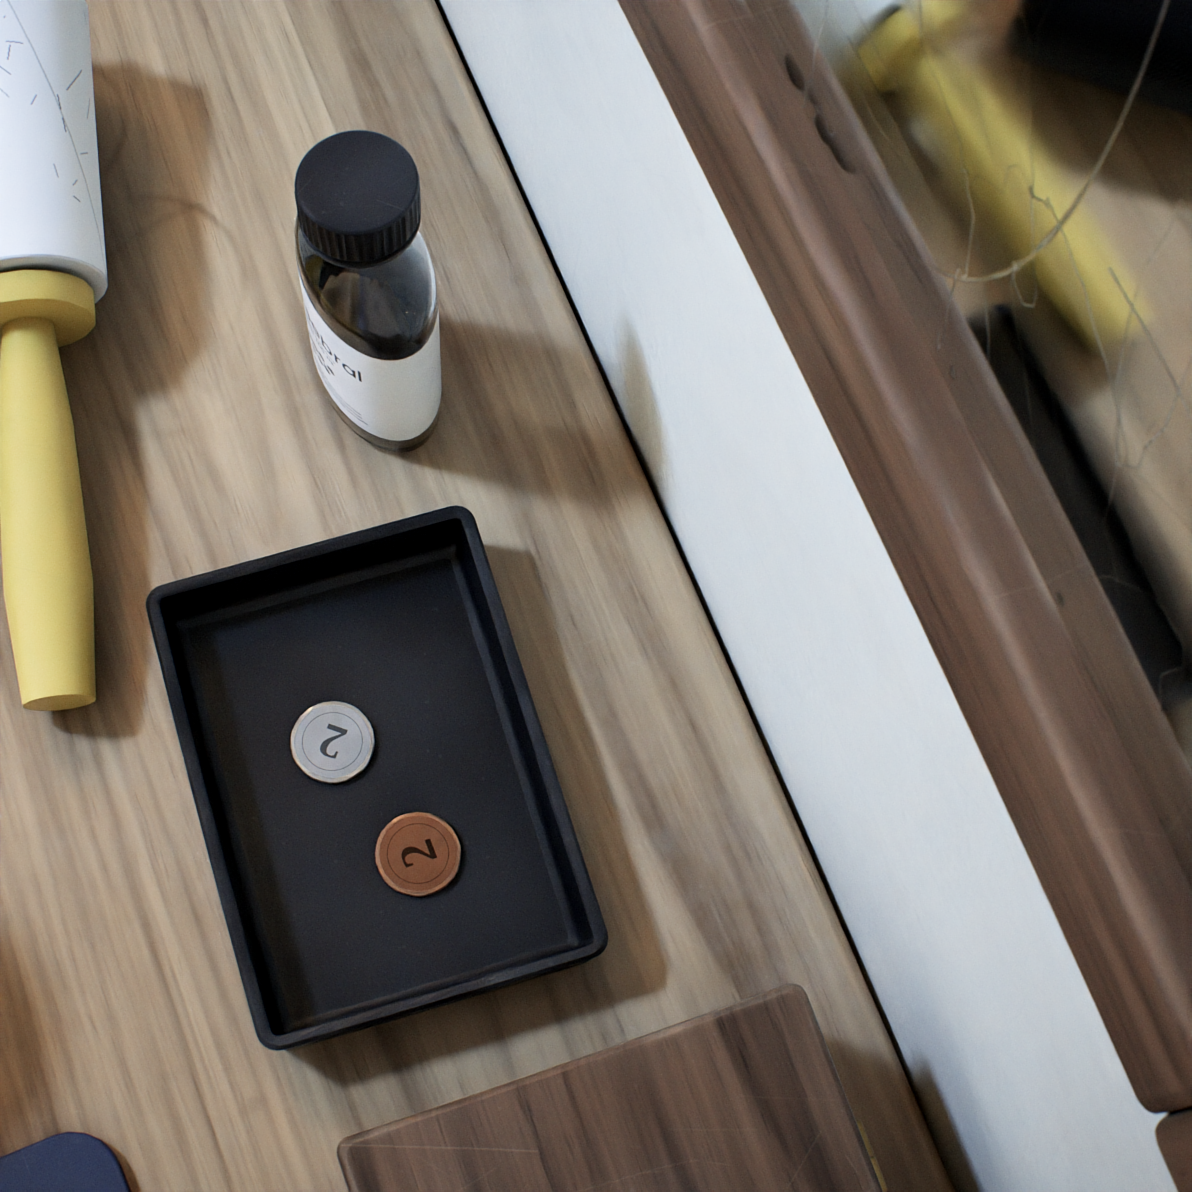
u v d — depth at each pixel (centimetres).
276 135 61.5
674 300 49.1
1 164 54.2
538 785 53.0
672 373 51.9
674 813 54.2
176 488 56.8
